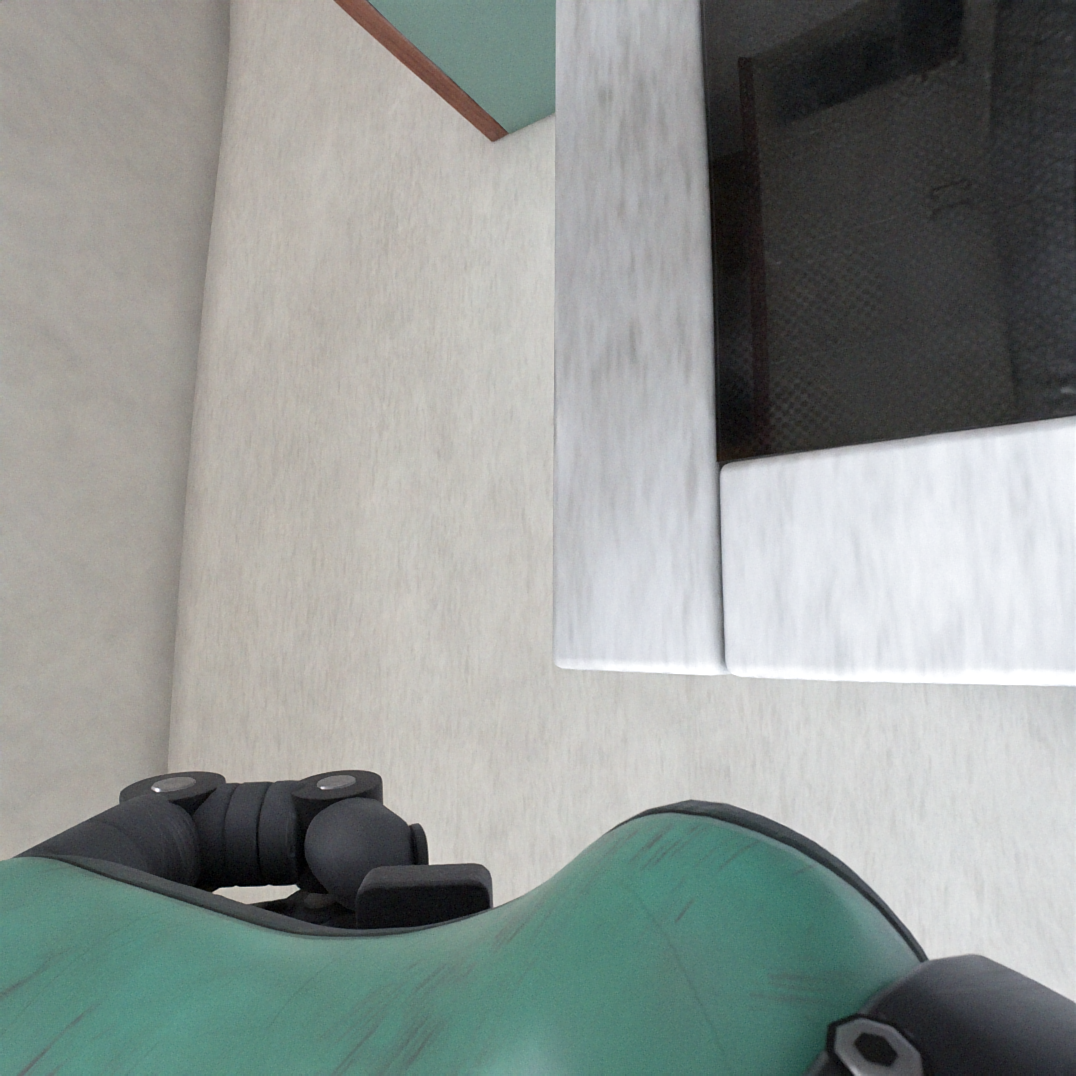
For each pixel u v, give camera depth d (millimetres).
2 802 822
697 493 151
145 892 74
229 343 1023
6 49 907
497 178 754
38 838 848
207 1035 52
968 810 446
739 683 542
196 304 1074
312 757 812
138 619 970
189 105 1081
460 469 735
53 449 893
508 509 692
